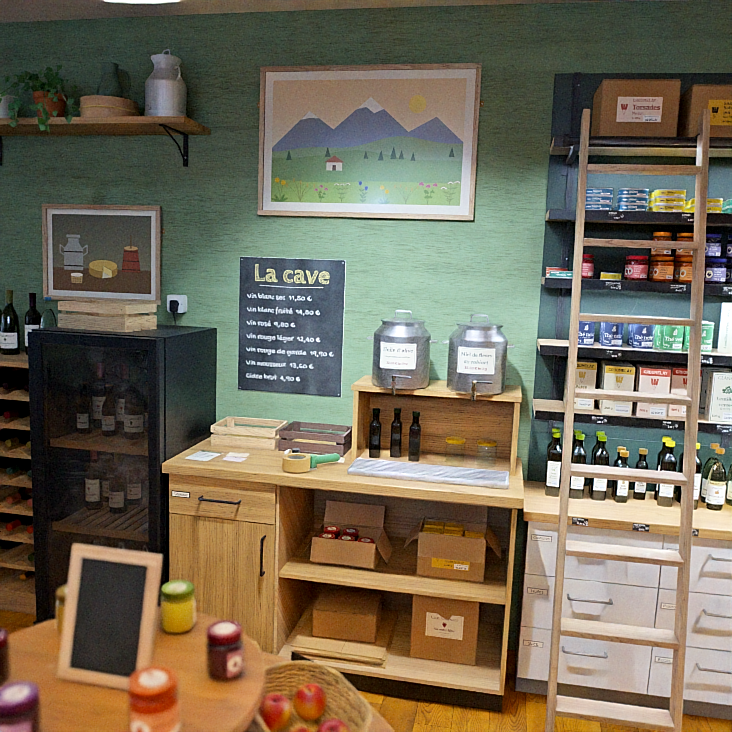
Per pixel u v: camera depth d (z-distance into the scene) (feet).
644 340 8.819
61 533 10.148
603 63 9.313
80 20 10.653
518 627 9.678
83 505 10.659
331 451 9.864
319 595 10.019
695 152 8.859
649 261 9.483
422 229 10.045
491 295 9.971
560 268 9.343
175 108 9.884
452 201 9.889
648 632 7.683
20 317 11.477
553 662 7.701
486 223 9.863
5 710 3.154
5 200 11.271
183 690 3.779
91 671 3.804
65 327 9.789
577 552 7.725
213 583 9.327
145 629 3.765
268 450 10.033
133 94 10.633
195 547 9.312
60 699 3.649
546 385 9.951
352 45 9.917
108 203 10.929
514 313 9.940
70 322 9.752
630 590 8.794
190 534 9.303
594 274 9.642
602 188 8.706
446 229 9.980
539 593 9.018
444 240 10.004
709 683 8.744
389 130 9.936
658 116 8.491
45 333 9.209
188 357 9.779
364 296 10.326
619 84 8.518
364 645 9.518
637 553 7.700
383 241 10.173
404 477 8.877
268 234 10.492
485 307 10.008
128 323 9.545
